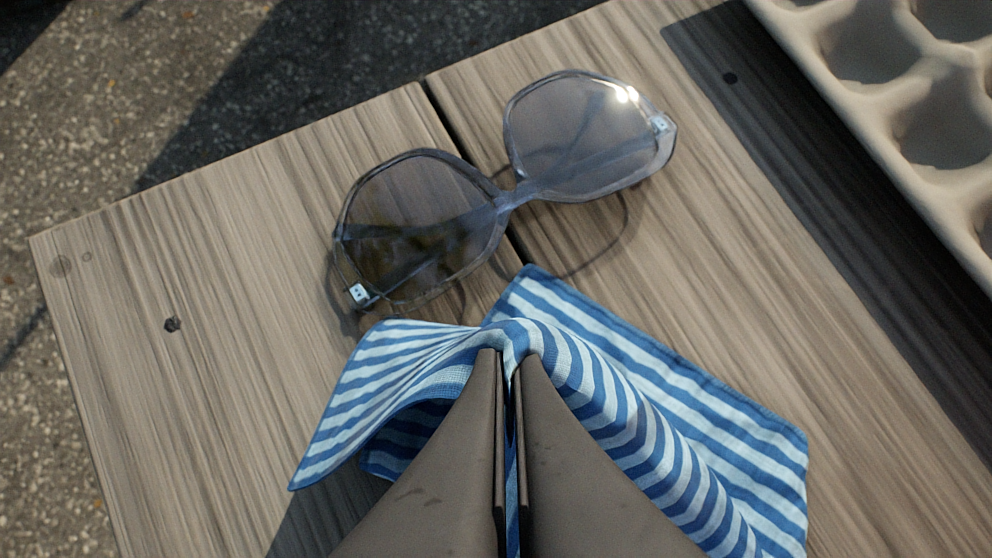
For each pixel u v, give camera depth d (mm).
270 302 284
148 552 249
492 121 316
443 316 281
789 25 304
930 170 301
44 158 1302
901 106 294
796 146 310
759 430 259
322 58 1386
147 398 269
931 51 302
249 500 256
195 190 303
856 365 274
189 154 1305
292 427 265
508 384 129
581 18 337
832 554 249
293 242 294
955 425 265
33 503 1078
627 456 170
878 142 283
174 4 1436
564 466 100
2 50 1393
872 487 257
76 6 1433
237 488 257
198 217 298
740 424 261
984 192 277
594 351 169
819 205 300
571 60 328
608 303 283
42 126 1328
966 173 291
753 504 248
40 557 1050
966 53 290
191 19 1421
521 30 1411
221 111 1340
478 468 101
